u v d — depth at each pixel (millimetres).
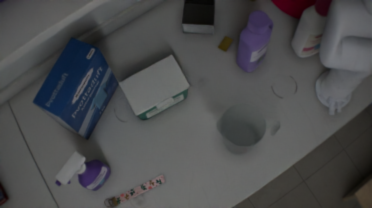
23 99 1193
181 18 1241
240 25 1219
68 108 929
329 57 849
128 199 1067
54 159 1122
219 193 1058
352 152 1943
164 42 1217
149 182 1078
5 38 659
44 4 675
